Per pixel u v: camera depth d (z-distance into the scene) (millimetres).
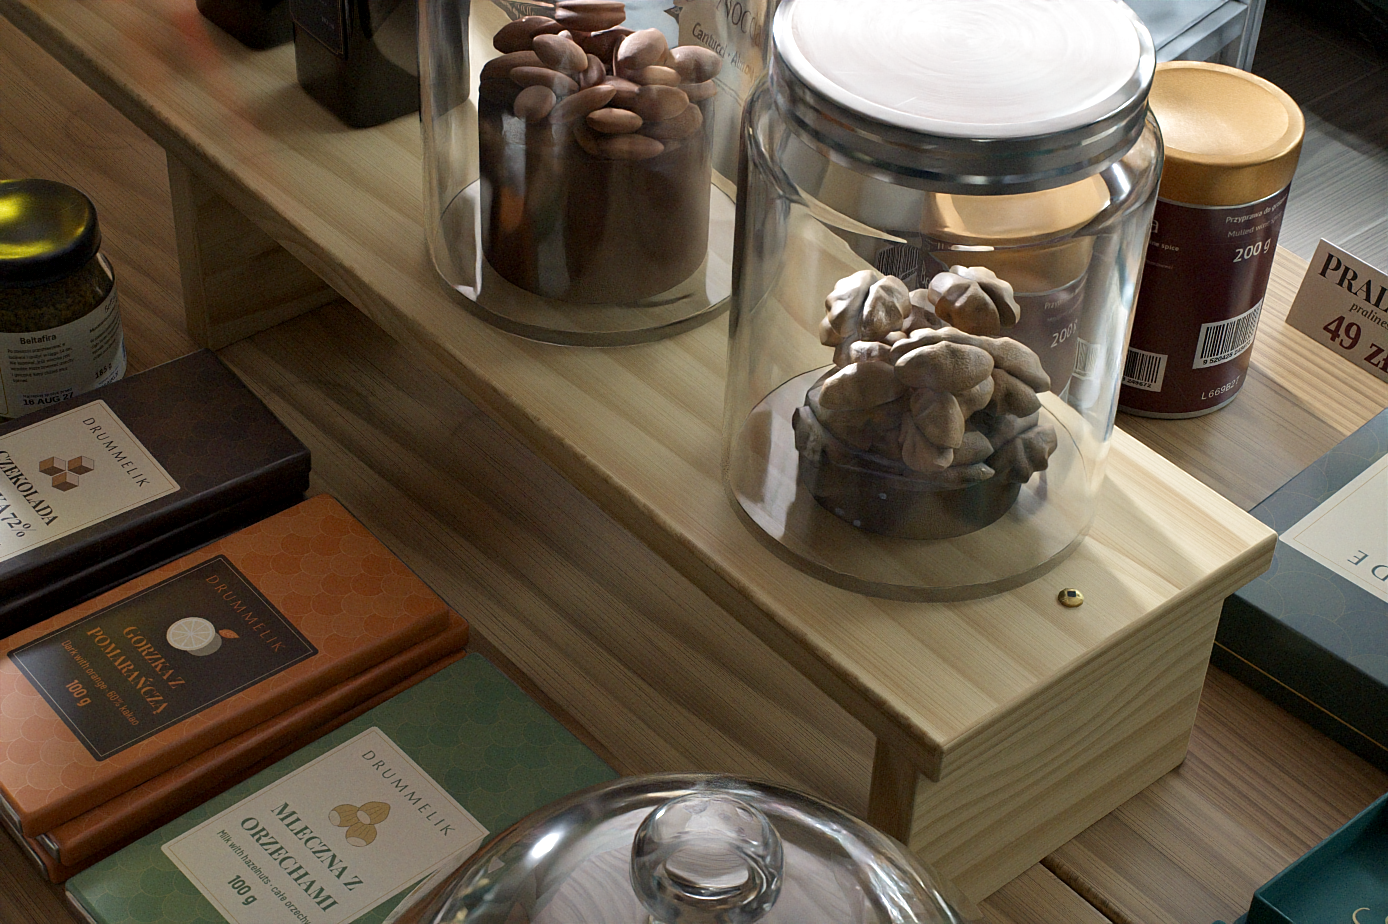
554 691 835
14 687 781
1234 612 838
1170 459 948
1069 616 713
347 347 984
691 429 775
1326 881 755
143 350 977
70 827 750
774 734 823
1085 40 657
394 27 887
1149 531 744
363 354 981
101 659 792
